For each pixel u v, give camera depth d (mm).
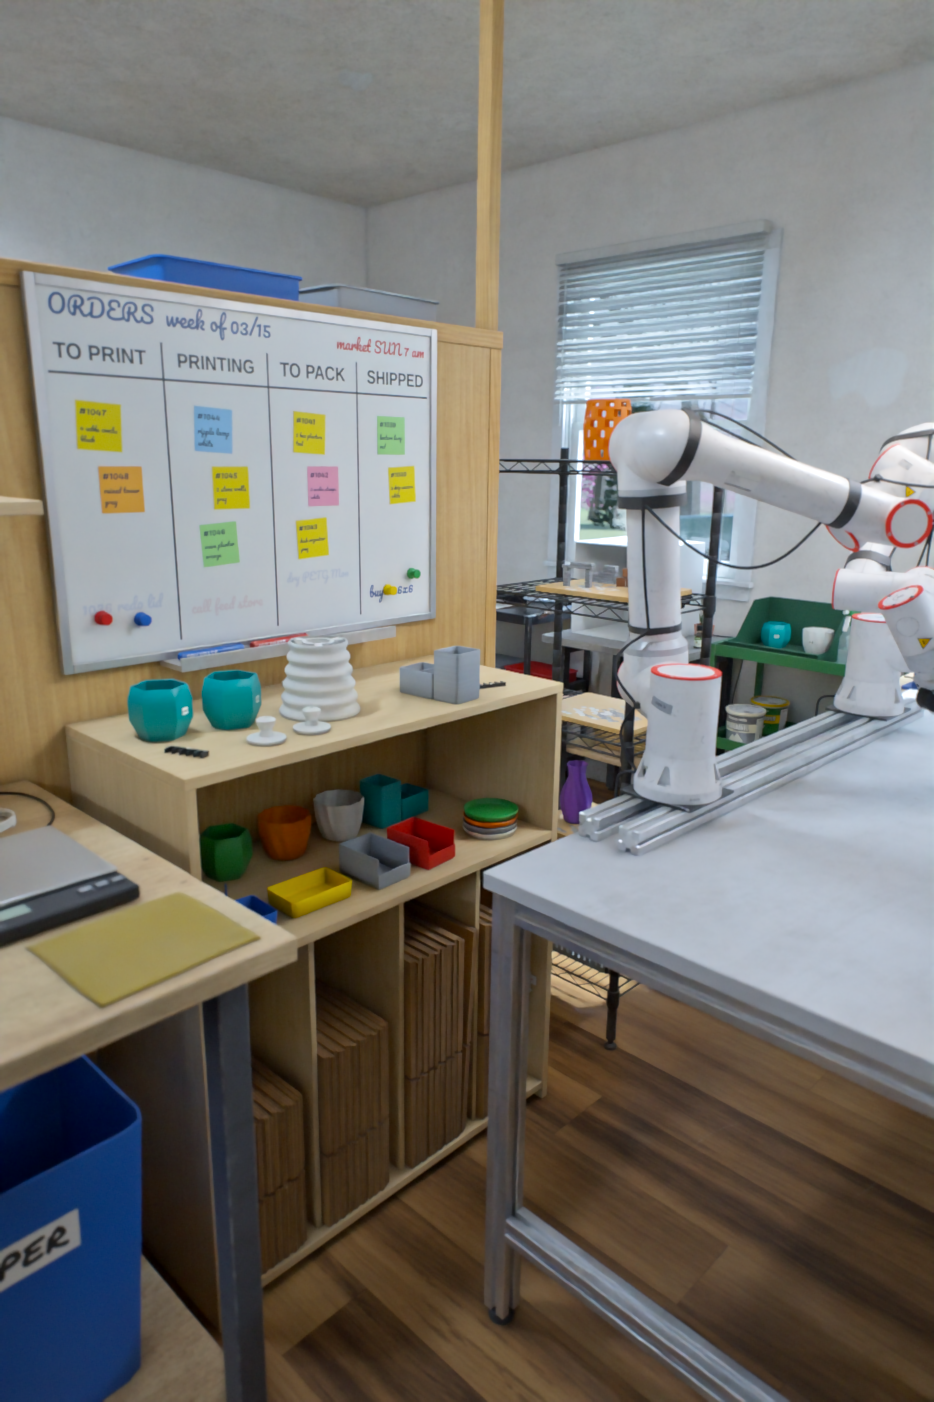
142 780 1436
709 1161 1997
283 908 1630
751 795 1728
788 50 2855
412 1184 1923
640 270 3658
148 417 1597
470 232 4275
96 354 1517
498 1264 1585
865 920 1291
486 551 2270
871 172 3084
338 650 1644
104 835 1349
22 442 1473
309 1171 1732
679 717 1559
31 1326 1165
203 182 4089
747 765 1880
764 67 2980
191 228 4090
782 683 3609
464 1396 1497
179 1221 1636
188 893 1175
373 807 2010
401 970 1781
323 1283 1694
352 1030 1749
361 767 2112
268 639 1813
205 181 4094
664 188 3590
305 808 2018
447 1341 1588
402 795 2096
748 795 1719
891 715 2141
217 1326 1600
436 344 2013
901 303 3089
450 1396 1497
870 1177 1961
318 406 1835
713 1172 1967
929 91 2932
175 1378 1308
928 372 3069
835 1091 2223
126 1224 1233
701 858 1482
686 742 1567
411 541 2075
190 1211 1595
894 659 2109
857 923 1282
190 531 1691
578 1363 1553
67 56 2968
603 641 3594
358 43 2837
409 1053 1829
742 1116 2134
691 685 1542
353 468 1924
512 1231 1544
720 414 1681
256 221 4300
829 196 3186
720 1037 2421
